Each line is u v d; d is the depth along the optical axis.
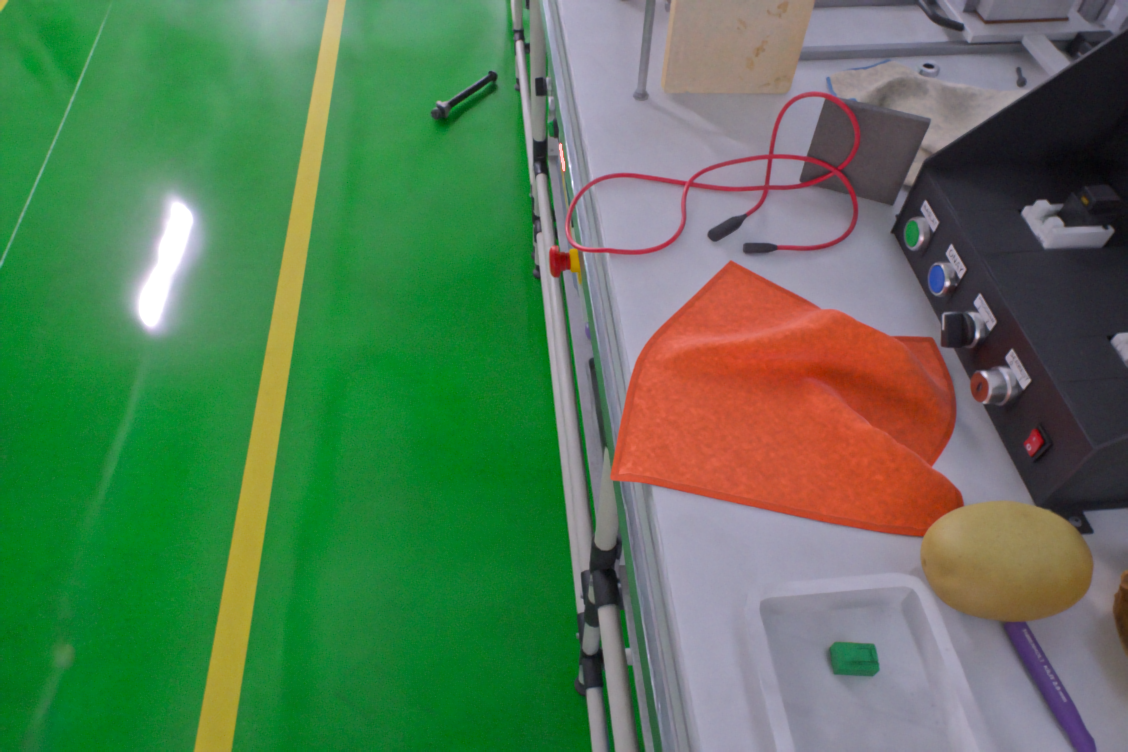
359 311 2.047
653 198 0.747
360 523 1.672
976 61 0.905
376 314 2.042
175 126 2.531
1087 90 0.614
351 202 2.314
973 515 0.480
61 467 1.746
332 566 1.611
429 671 1.484
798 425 0.586
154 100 2.618
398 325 2.019
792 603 0.489
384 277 2.125
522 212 2.297
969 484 0.558
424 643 1.517
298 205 2.301
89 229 2.225
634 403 0.596
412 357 1.955
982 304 0.591
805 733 0.451
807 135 0.812
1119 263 0.593
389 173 2.399
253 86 2.678
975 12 0.927
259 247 2.190
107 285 2.092
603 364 0.722
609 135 0.807
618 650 0.950
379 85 2.692
